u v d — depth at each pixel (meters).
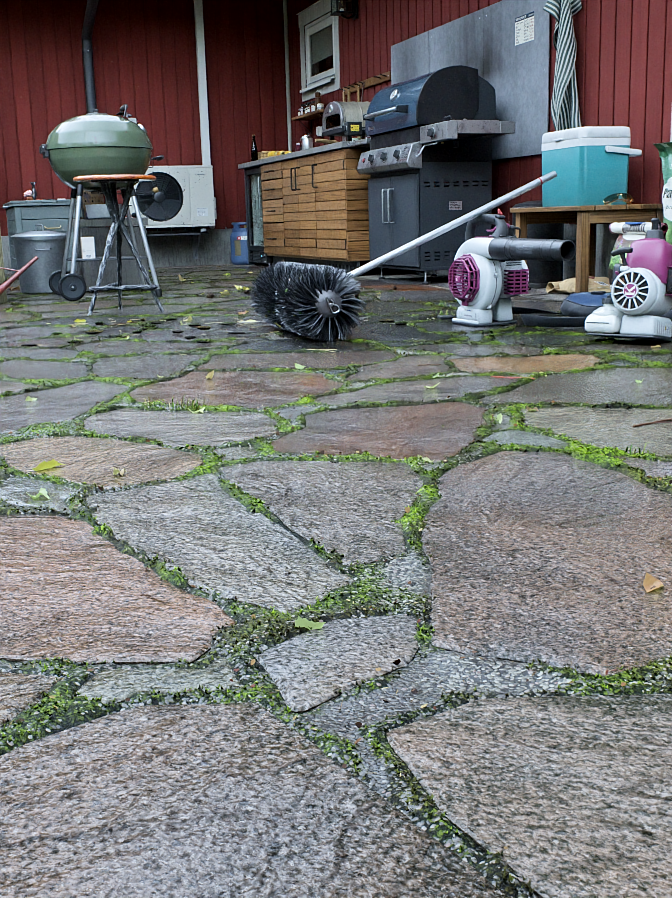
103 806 0.731
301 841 0.683
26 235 6.341
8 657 0.994
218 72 9.791
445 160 6.137
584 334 3.416
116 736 0.830
